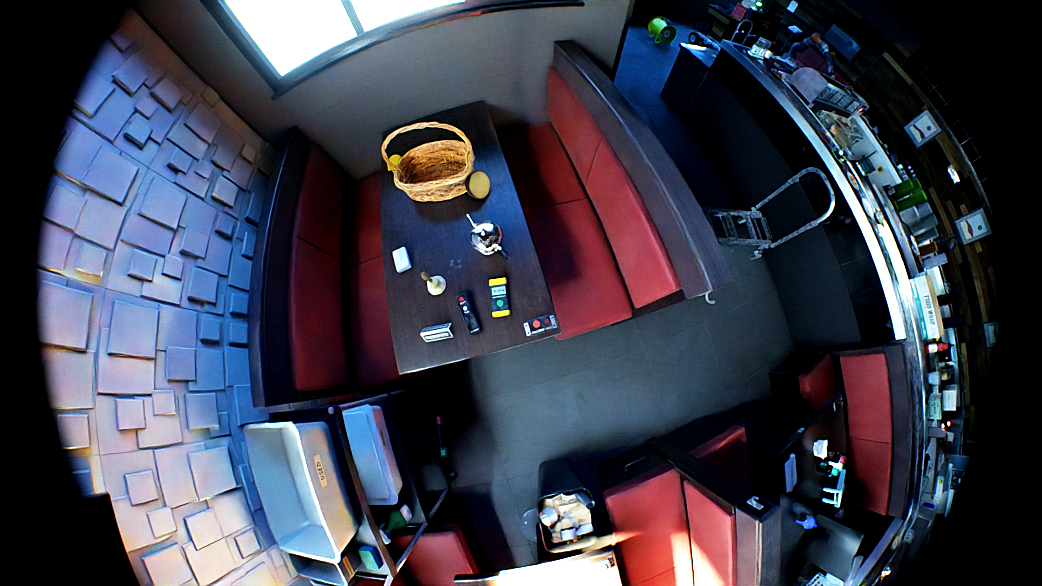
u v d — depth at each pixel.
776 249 1.579
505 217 1.076
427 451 1.354
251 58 0.519
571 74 1.007
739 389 1.477
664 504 0.947
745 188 1.740
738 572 0.442
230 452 0.478
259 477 0.491
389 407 1.071
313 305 0.968
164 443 0.245
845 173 0.797
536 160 1.494
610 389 1.556
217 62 0.406
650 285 0.941
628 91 2.324
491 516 1.349
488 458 1.468
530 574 0.675
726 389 1.489
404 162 1.063
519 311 0.970
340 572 0.429
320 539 0.494
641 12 2.977
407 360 0.935
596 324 1.229
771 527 0.396
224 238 0.679
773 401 1.414
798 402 1.155
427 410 1.428
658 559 0.844
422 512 0.908
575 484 1.036
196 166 0.497
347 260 1.377
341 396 1.272
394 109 1.174
